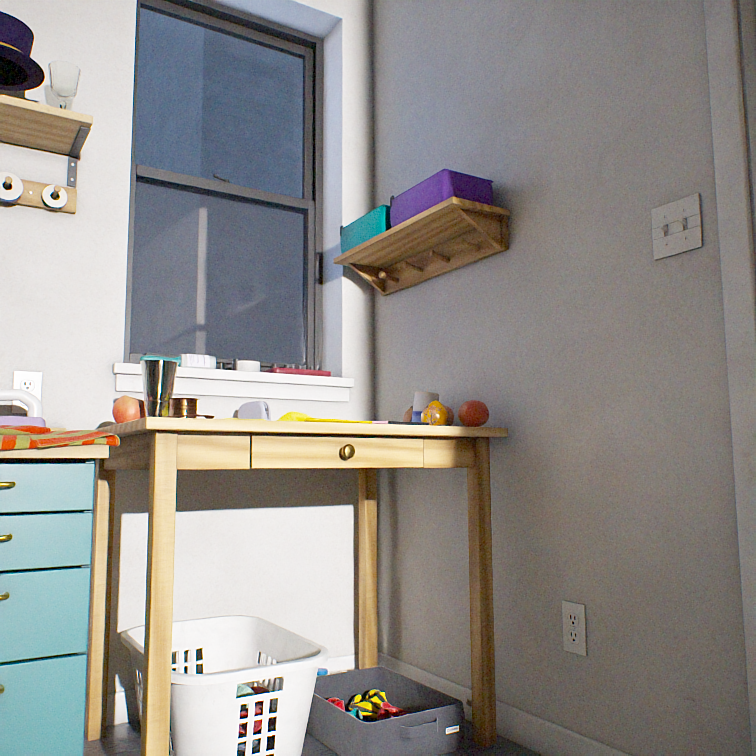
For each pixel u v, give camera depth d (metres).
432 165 2.321
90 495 1.479
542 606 1.798
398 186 2.490
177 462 1.494
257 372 2.289
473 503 1.894
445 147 2.266
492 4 2.107
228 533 2.215
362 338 2.541
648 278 1.585
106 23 2.184
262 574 2.258
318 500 2.386
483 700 1.821
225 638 2.074
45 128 1.921
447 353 2.195
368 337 2.555
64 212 2.064
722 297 1.432
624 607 1.588
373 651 2.321
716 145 1.445
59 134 1.956
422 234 2.138
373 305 2.580
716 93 1.452
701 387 1.460
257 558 2.255
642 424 1.576
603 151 1.715
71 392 2.023
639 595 1.557
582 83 1.786
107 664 1.905
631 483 1.592
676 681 1.469
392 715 1.895
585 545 1.692
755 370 1.349
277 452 1.609
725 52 1.440
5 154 1.999
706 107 1.487
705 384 1.452
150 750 1.397
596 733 1.633
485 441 1.913
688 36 1.534
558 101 1.853
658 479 1.533
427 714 1.752
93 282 2.085
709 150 1.475
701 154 1.491
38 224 2.024
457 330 2.159
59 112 1.854
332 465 1.677
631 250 1.628
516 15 2.013
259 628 2.028
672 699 1.475
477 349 2.073
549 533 1.792
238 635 2.077
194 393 2.193
